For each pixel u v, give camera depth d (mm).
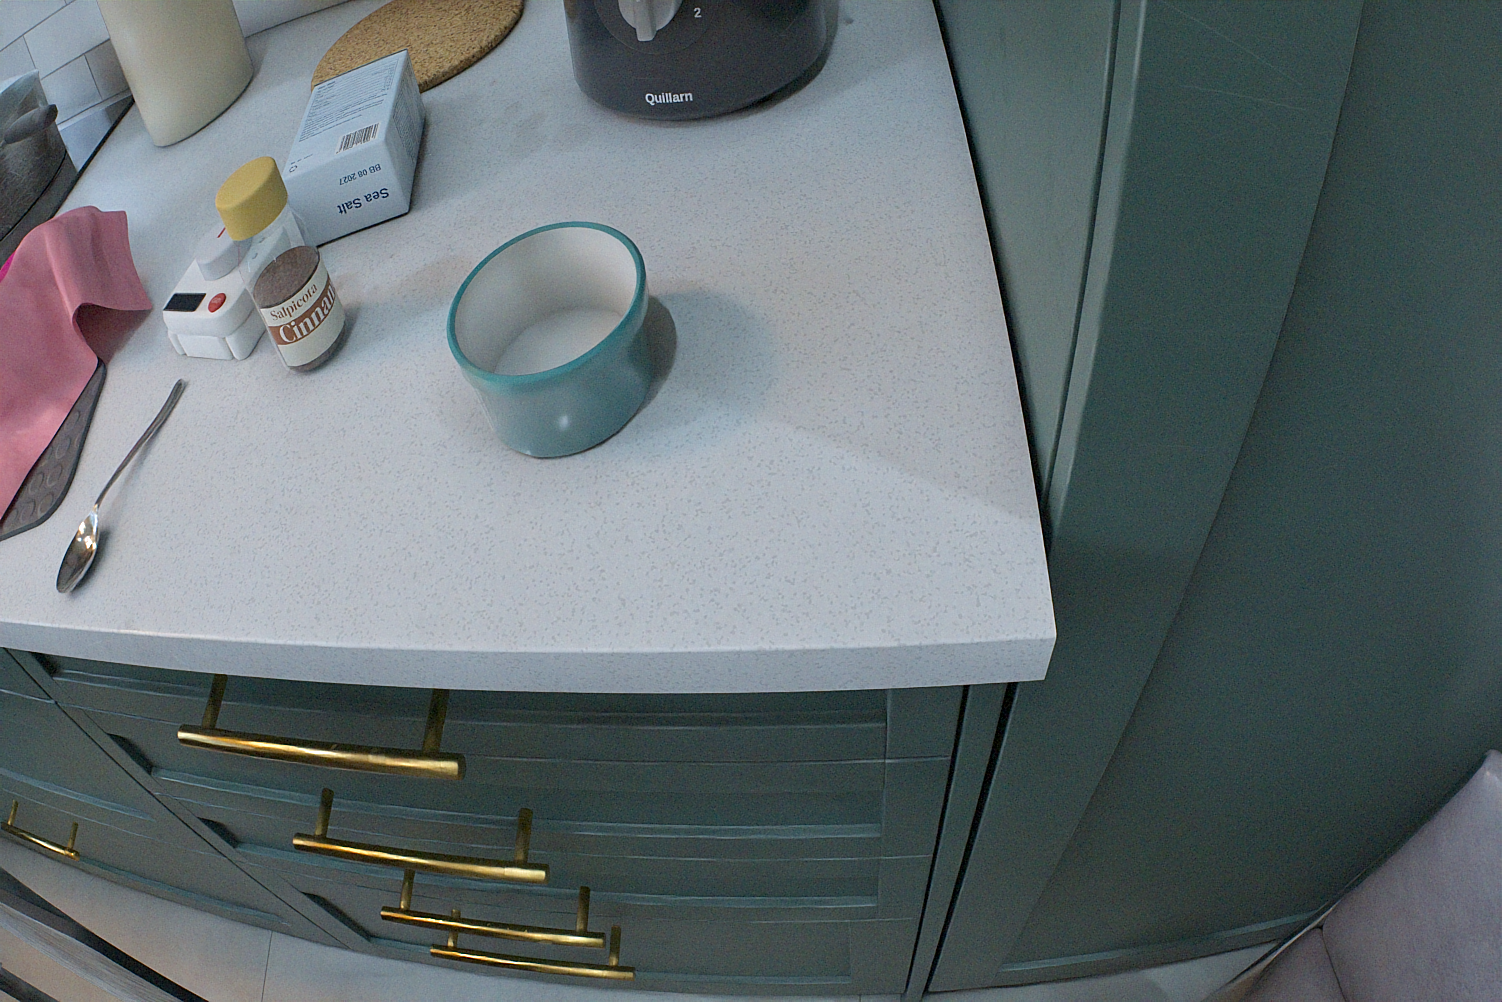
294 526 387
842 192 474
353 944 978
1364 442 313
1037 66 316
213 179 593
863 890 684
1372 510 342
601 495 378
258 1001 1101
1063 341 314
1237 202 234
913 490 364
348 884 767
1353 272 255
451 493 387
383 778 576
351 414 422
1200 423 300
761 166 494
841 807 561
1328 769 546
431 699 449
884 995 1079
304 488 399
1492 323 260
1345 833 656
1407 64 198
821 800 553
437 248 488
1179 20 197
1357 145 221
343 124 492
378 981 1125
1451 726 513
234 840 749
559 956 906
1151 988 1029
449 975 1131
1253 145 220
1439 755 550
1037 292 354
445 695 451
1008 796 528
